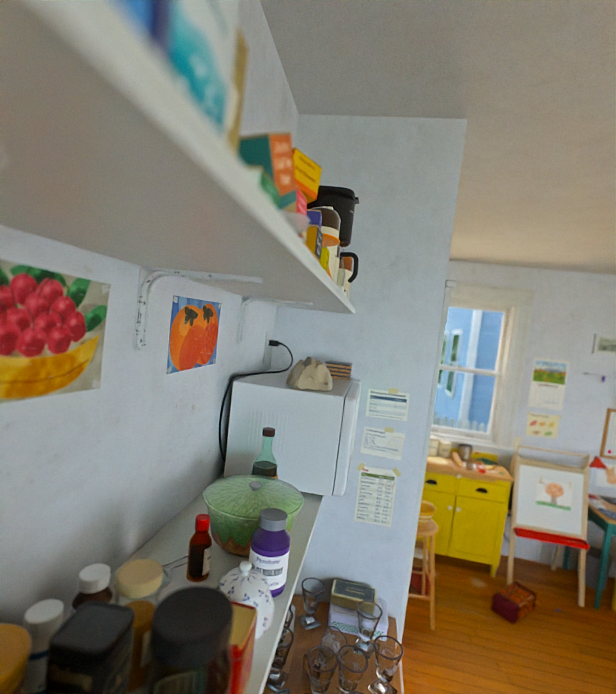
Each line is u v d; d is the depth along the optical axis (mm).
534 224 2403
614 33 950
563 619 2960
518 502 3323
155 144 159
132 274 610
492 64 1093
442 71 1143
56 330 474
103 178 210
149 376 694
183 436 856
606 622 2990
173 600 381
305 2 956
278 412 1035
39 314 447
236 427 1056
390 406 1456
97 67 112
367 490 1484
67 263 480
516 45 1017
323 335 1487
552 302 3616
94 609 407
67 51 106
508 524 3763
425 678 2296
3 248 397
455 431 3857
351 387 1206
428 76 1172
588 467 3620
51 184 232
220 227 295
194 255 451
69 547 545
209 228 303
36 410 462
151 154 170
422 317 1424
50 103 136
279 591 642
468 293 3716
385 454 1467
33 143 173
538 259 3277
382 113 1396
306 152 1467
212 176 189
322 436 1018
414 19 970
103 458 595
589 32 954
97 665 359
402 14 959
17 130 161
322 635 1347
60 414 499
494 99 1244
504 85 1174
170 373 760
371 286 1450
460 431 3849
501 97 1231
